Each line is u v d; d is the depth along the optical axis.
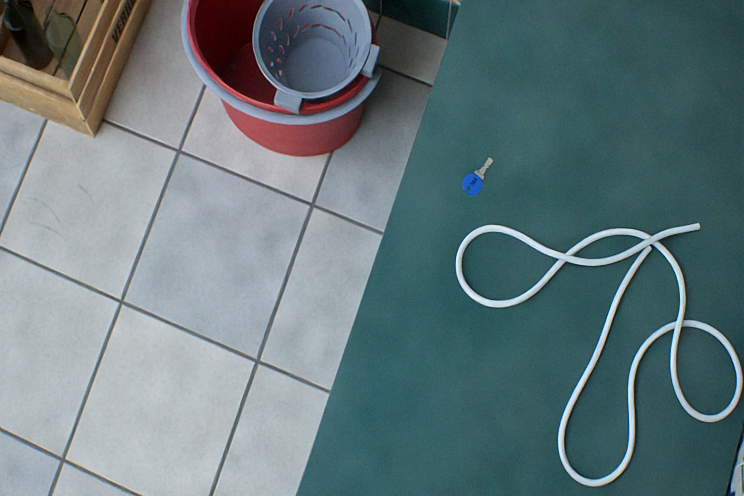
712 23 1.535
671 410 1.395
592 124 1.495
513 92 1.507
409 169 1.479
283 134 2.269
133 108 2.416
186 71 2.438
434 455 1.382
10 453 2.222
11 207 2.362
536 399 1.400
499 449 1.384
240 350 2.278
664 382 1.404
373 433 1.390
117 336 2.286
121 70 2.425
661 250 1.443
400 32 2.459
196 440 2.230
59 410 2.246
